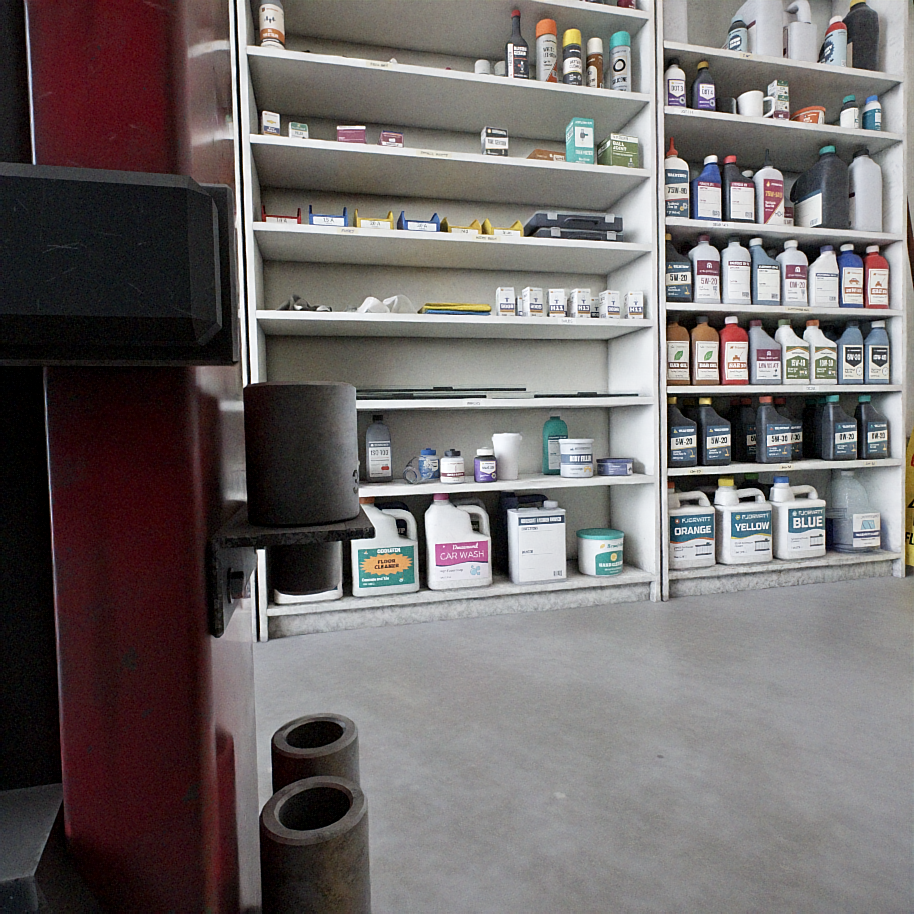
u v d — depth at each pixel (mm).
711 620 1707
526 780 951
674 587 1939
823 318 2115
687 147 2080
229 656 340
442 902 709
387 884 739
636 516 1987
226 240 260
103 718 269
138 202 224
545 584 1804
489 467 1761
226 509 346
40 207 217
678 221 1864
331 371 1918
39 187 216
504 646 1540
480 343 2031
